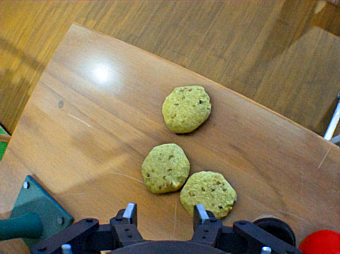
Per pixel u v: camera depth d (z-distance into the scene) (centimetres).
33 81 177.7
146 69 46.8
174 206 40.7
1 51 201.4
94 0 173.7
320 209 33.7
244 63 131.4
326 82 116.3
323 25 121.0
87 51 52.1
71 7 180.4
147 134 44.4
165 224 40.6
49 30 183.2
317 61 119.4
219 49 137.0
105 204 44.5
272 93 124.2
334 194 33.4
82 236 13.7
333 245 26.1
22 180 51.8
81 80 51.1
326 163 34.7
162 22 151.4
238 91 129.8
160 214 41.1
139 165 43.8
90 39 52.5
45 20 187.7
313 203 34.2
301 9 126.3
